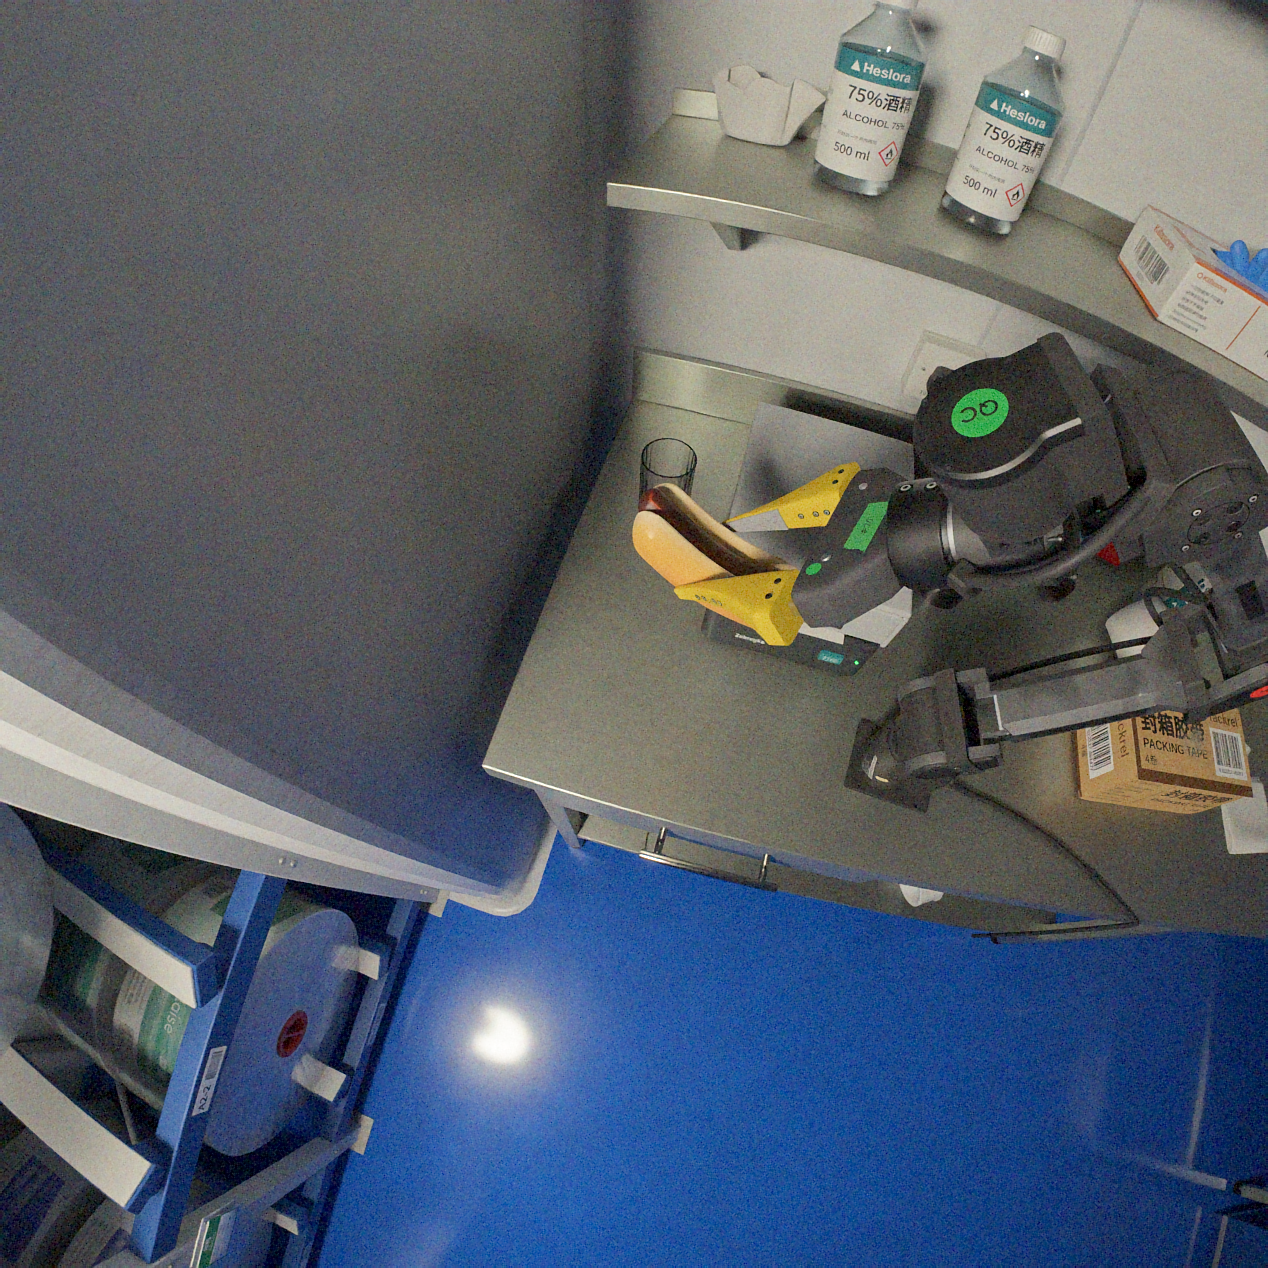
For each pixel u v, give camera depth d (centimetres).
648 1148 106.1
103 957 62.9
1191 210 37.2
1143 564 76.7
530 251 48.1
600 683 65.5
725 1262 92.5
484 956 125.2
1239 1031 107.3
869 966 125.4
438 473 45.7
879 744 56.1
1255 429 52.8
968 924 109.7
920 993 121.9
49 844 55.7
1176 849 56.4
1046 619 71.1
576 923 129.7
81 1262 41.2
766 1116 109.6
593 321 72.5
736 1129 108.2
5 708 15.6
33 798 29.7
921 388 67.9
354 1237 90.8
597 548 73.5
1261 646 27.6
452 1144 104.4
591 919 130.2
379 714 46.4
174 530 21.9
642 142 53.2
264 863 61.1
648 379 82.1
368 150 24.4
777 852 58.7
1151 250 36.0
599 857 136.9
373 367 32.9
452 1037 116.2
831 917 130.9
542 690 64.9
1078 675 42.3
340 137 22.1
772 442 61.4
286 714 33.7
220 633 26.5
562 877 134.4
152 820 42.5
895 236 36.9
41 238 11.3
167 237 16.1
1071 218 43.9
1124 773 52.6
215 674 26.7
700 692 65.3
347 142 22.7
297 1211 78.1
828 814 59.4
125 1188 37.2
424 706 55.2
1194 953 120.5
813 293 64.7
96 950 63.2
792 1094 111.8
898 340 66.4
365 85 21.7
